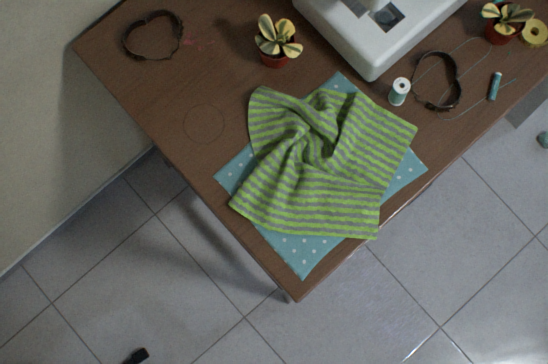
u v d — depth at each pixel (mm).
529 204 1899
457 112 1164
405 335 1834
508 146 1929
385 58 1099
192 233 1882
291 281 1112
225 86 1170
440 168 1146
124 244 1876
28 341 1827
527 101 1790
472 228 1887
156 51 1181
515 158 1923
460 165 1919
